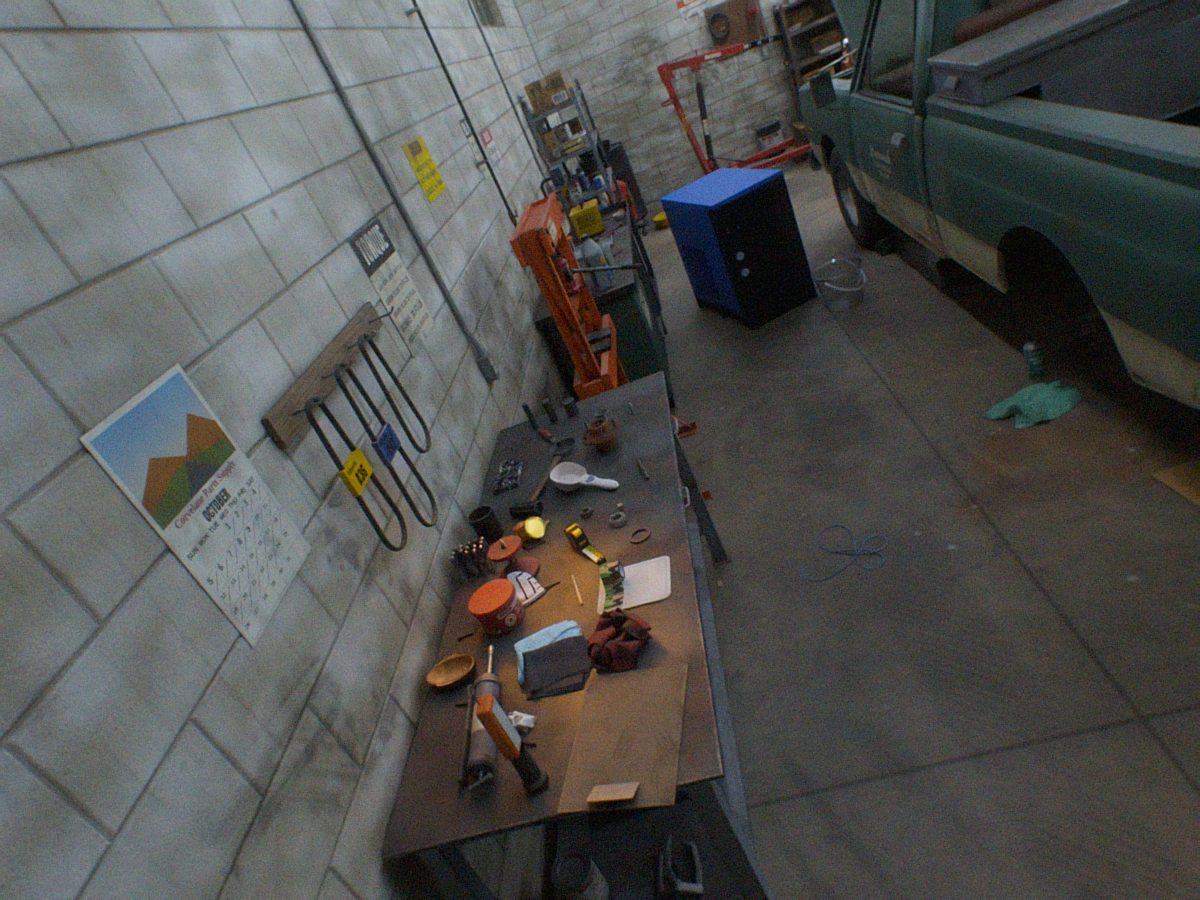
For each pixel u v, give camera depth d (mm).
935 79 3307
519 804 1464
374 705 1658
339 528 1760
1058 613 2397
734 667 2736
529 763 1448
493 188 4495
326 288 2094
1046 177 2520
